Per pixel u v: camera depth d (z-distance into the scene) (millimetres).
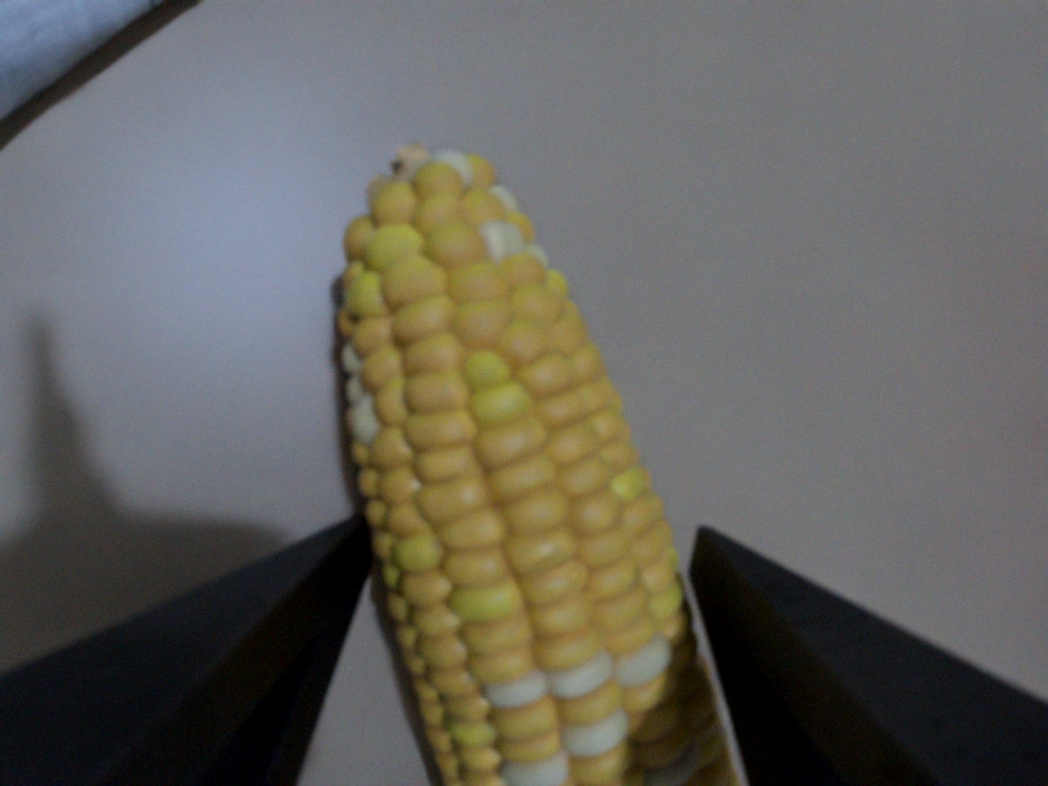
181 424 97
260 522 102
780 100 145
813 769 68
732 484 138
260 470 102
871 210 157
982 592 180
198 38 97
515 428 75
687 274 134
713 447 136
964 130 176
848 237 153
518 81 119
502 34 117
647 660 78
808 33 149
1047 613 199
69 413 90
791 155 146
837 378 151
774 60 144
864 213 156
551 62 121
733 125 139
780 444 144
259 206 101
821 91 150
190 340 97
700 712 84
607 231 126
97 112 91
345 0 106
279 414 103
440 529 76
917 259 164
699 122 135
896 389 160
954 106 174
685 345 133
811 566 148
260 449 102
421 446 76
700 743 86
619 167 127
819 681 59
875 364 157
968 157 176
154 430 95
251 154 101
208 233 98
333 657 87
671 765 79
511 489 75
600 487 78
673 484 132
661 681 79
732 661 82
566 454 77
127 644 56
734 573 82
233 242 100
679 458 133
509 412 76
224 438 99
